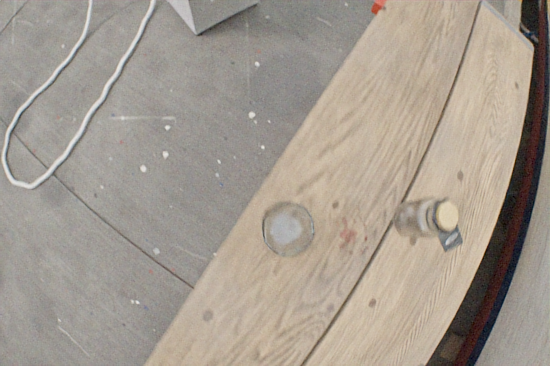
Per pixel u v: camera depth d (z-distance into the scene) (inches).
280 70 50.20
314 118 22.30
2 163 43.51
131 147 46.18
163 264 44.11
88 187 44.57
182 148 46.81
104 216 44.11
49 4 49.55
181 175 46.15
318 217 21.19
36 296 40.58
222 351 19.18
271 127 48.45
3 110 45.04
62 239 42.79
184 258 44.24
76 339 40.22
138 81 48.02
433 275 21.16
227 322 19.56
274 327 19.75
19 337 38.66
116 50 48.68
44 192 43.65
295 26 51.97
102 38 48.90
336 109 22.57
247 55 50.21
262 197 21.10
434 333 20.43
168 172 46.06
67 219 43.40
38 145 44.77
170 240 44.48
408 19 24.83
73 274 42.08
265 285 20.18
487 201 22.55
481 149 23.27
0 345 37.59
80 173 44.78
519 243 32.62
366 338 20.05
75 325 40.65
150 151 46.33
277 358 19.39
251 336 19.52
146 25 49.91
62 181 44.58
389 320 20.38
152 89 47.97
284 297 20.14
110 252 43.32
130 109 47.14
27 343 38.70
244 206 46.19
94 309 41.52
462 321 106.46
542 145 34.96
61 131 45.55
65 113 46.10
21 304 39.90
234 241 20.49
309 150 21.89
